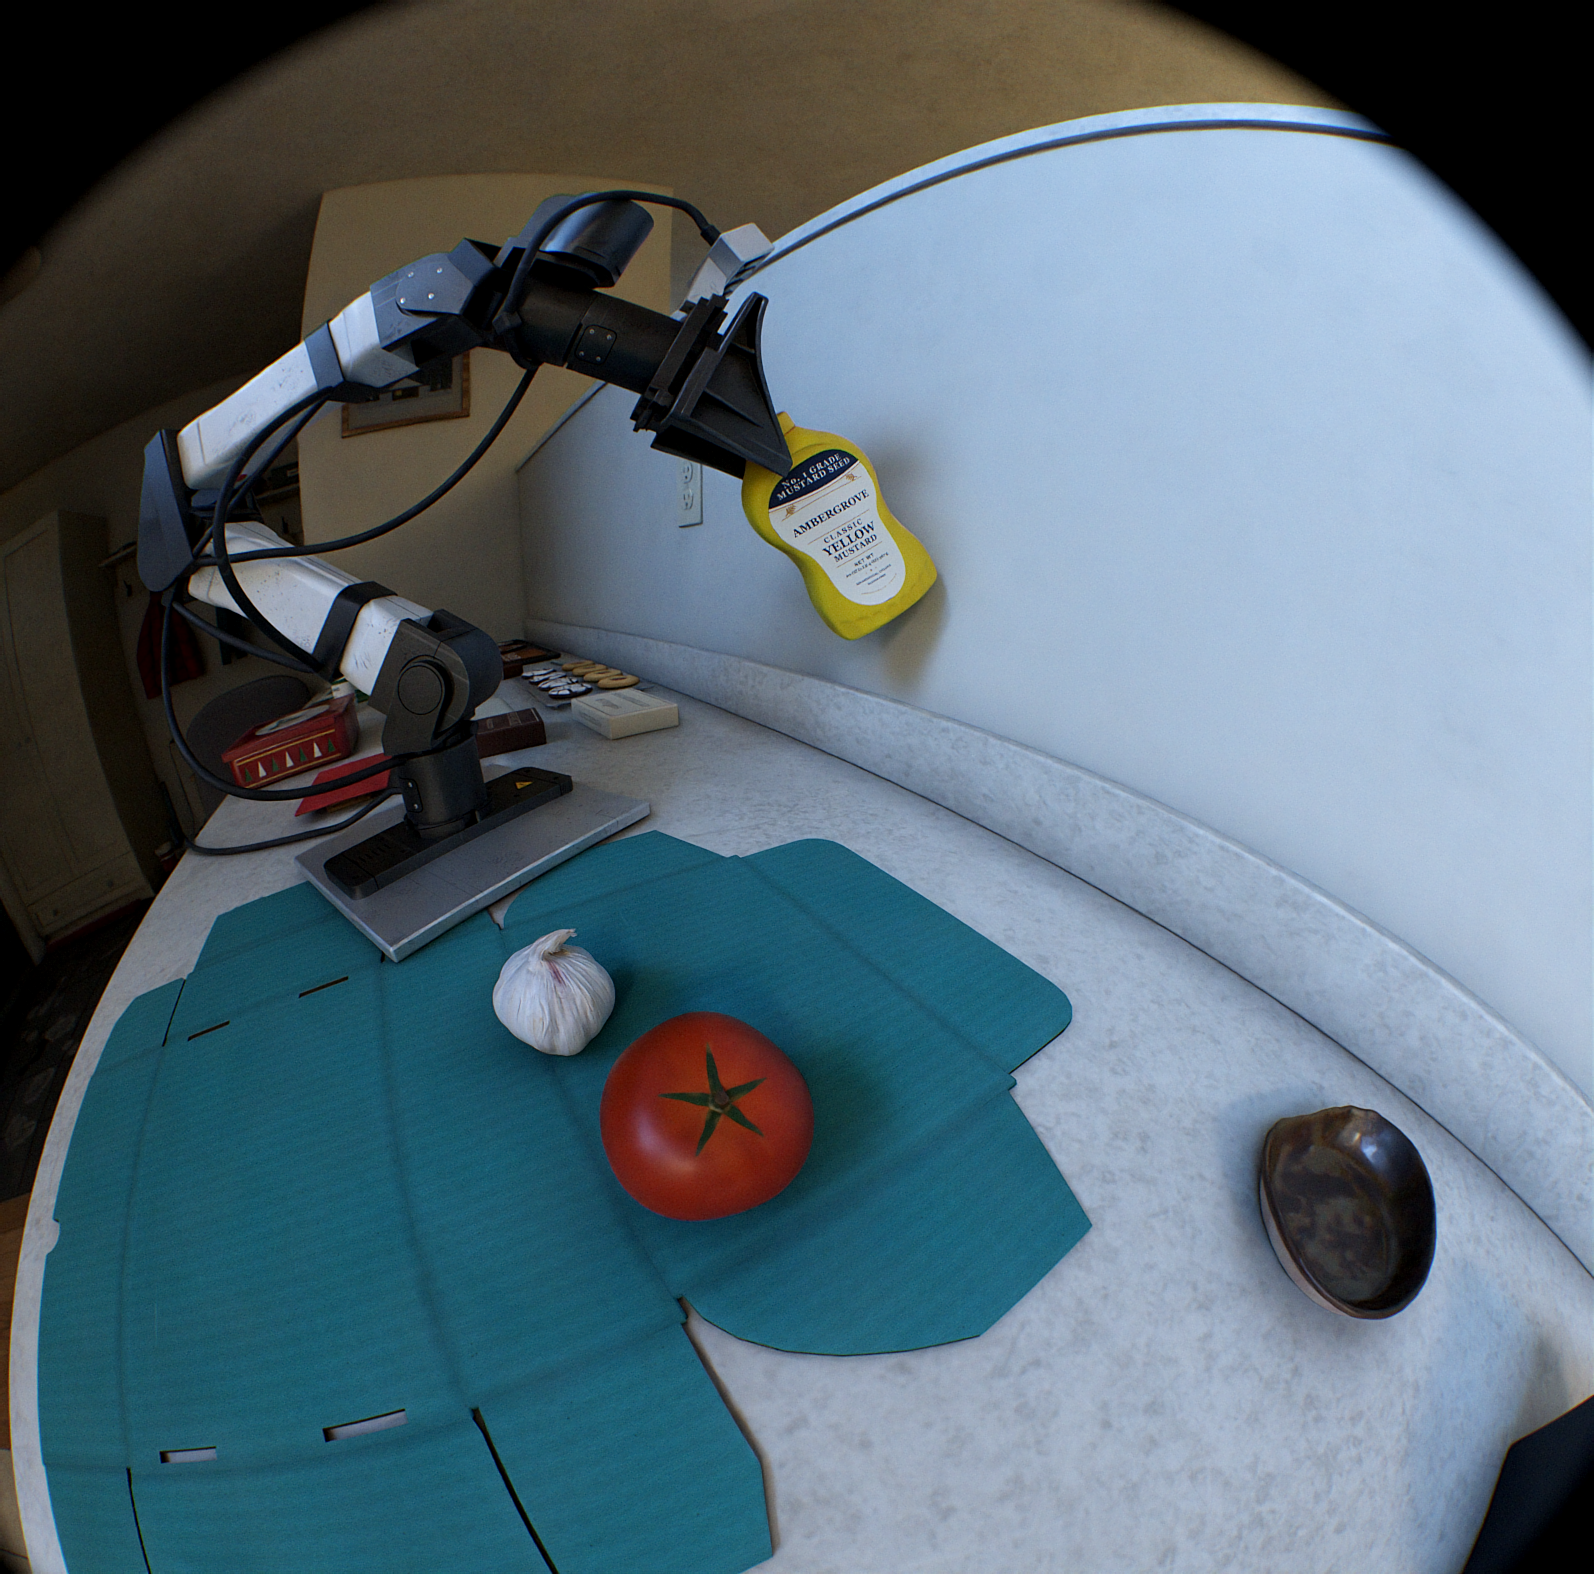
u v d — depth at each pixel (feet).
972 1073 0.725
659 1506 0.308
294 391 0.563
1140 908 1.048
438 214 1.983
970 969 0.904
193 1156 0.515
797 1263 0.518
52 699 3.448
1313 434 0.419
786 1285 0.498
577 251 0.523
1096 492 0.847
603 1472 0.330
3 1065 2.591
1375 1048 0.626
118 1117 0.521
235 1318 0.357
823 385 1.272
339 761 2.047
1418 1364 0.225
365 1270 0.458
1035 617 1.112
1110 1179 0.579
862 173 2.488
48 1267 0.257
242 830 1.498
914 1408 0.391
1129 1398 0.357
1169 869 0.964
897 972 0.901
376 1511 0.242
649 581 2.678
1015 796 1.249
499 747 1.882
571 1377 0.405
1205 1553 0.185
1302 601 0.604
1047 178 0.397
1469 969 0.478
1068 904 1.084
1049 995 0.847
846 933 0.988
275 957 0.906
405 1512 0.252
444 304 0.521
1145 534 0.808
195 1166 0.503
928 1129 0.655
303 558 0.837
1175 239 0.339
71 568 2.890
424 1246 0.499
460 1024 0.791
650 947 0.954
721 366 0.756
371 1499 0.251
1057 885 1.145
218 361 2.951
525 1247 0.517
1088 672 1.057
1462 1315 0.232
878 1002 0.844
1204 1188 0.543
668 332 0.702
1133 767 1.046
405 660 0.949
